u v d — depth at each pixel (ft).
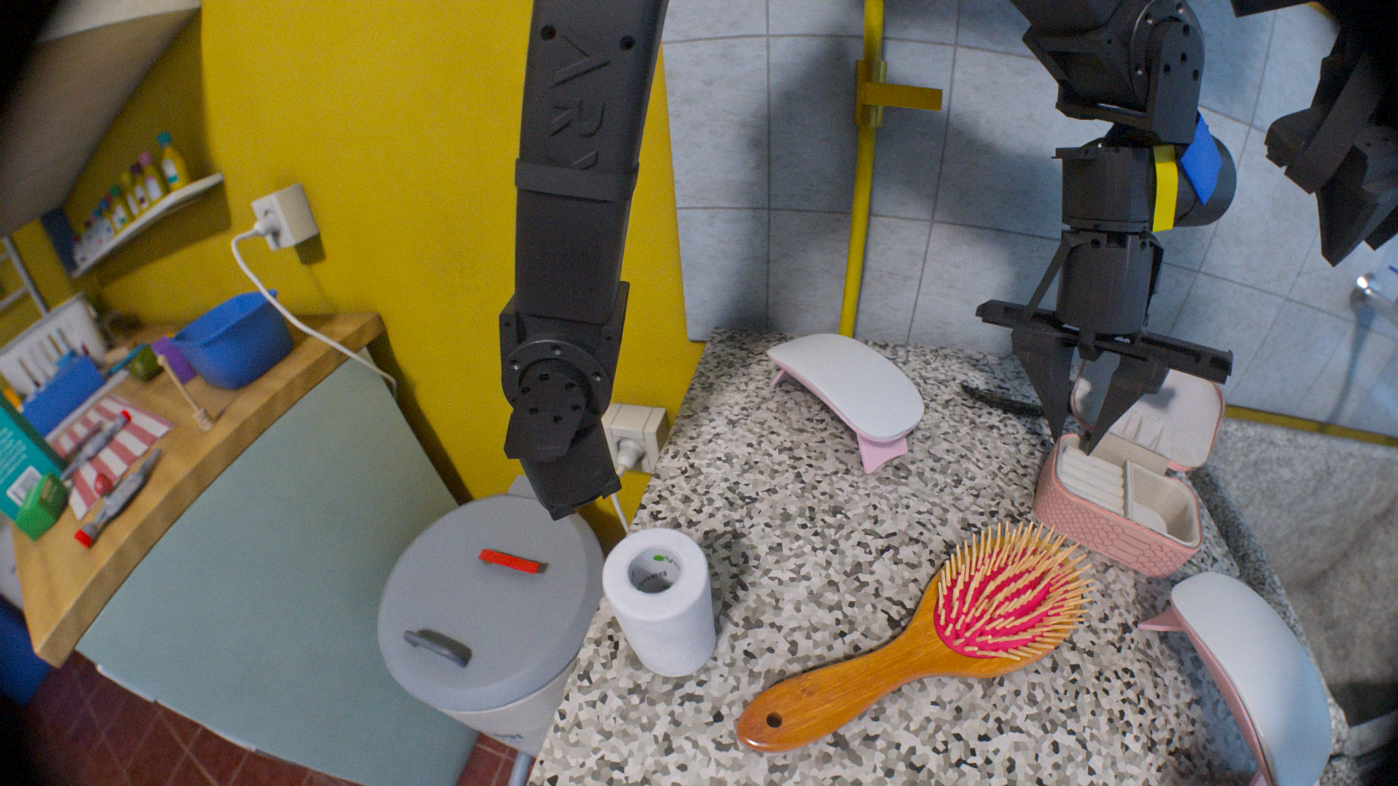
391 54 1.118
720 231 1.339
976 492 0.926
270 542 1.431
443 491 2.550
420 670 1.433
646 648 0.593
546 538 1.923
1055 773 0.471
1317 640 1.165
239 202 1.657
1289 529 1.245
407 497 2.255
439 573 1.771
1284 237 0.746
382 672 2.021
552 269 0.620
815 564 0.831
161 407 1.468
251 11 0.982
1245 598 0.456
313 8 0.996
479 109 1.227
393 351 2.114
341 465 1.809
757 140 1.133
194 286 2.247
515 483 2.216
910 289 1.307
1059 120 0.866
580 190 0.542
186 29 1.001
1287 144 0.237
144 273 2.351
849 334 1.361
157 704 2.461
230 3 0.946
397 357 2.137
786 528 0.902
